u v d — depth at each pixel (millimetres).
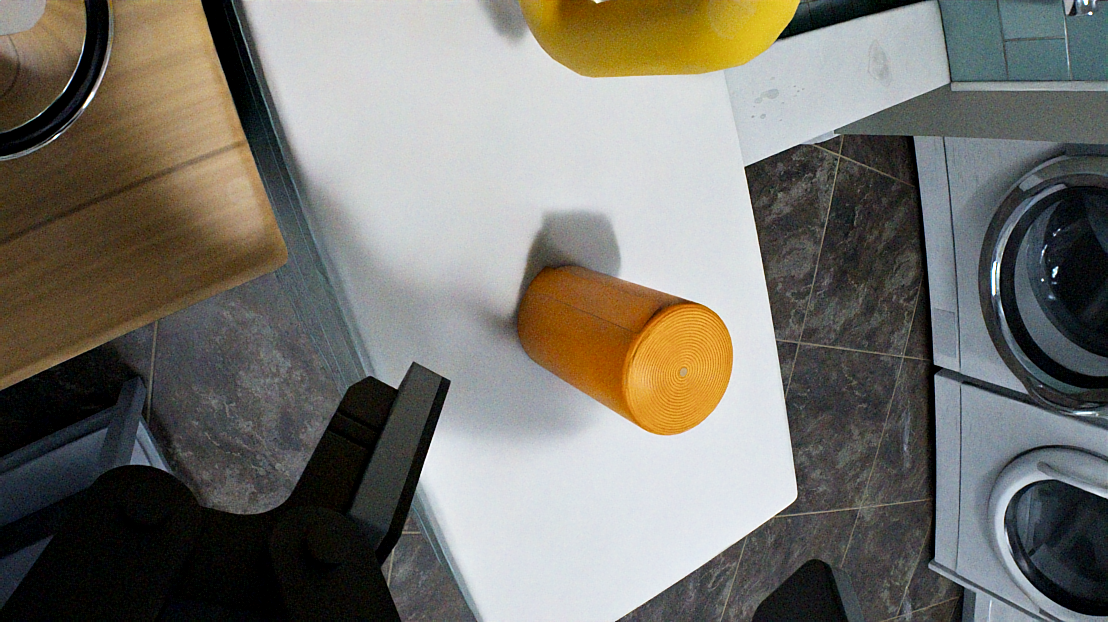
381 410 101
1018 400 1497
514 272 196
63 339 113
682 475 238
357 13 163
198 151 118
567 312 174
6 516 723
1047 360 1252
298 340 1011
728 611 1556
